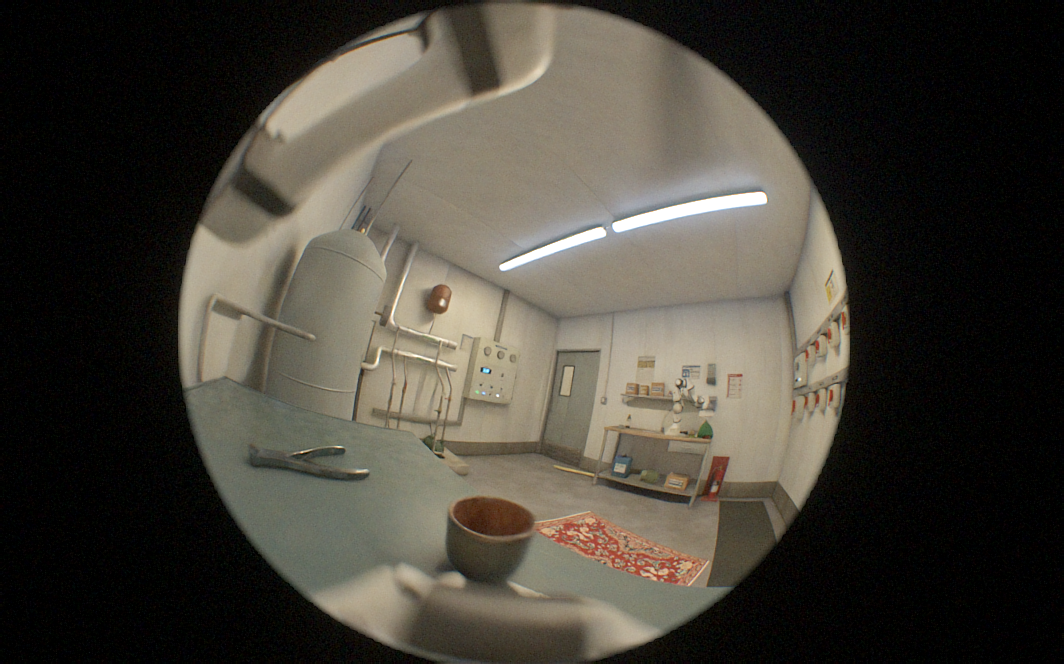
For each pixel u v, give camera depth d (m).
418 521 0.217
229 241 0.050
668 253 2.045
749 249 1.374
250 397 0.276
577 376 4.225
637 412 3.109
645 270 2.493
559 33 0.353
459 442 3.266
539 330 4.514
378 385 2.577
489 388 3.457
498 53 0.055
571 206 1.847
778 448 1.180
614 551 1.094
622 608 0.077
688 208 1.300
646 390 2.969
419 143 1.299
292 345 0.609
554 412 4.353
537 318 4.494
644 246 2.084
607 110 0.849
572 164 1.387
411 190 1.872
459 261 3.270
